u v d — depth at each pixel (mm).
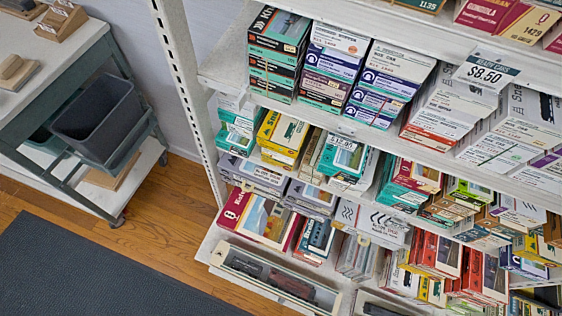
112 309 1255
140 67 1069
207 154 708
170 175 1578
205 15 753
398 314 885
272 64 416
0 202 1443
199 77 513
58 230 1395
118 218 1344
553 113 362
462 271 691
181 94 524
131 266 1343
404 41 324
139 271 1335
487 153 420
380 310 885
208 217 1483
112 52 952
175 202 1511
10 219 1408
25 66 744
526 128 360
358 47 369
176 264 1365
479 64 288
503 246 619
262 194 807
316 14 337
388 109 424
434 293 873
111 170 974
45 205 1452
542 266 585
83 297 1270
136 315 1252
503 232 559
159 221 1455
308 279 913
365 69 381
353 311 895
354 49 374
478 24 287
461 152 438
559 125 353
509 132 375
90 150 842
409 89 381
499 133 382
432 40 312
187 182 1566
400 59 348
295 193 727
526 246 563
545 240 527
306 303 880
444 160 460
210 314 1272
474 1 272
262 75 443
